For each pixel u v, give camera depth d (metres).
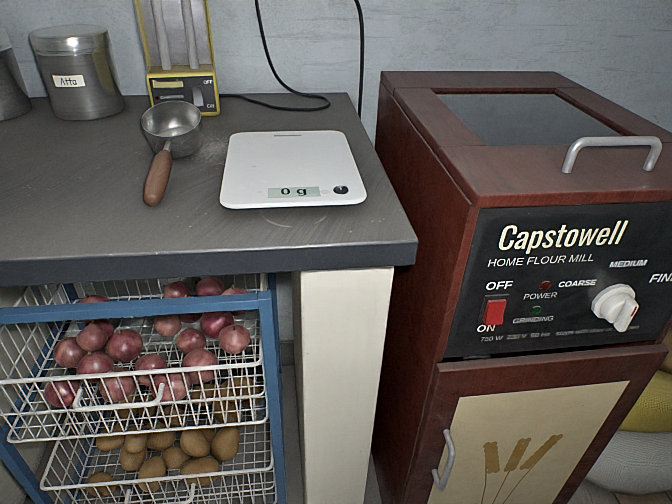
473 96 0.760
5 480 0.955
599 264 0.537
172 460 0.993
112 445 1.018
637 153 0.545
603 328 0.608
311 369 0.644
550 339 0.607
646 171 0.503
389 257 0.499
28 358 1.073
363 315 0.594
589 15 0.891
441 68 0.919
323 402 0.692
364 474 0.833
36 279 0.460
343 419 0.724
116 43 0.820
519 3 0.863
